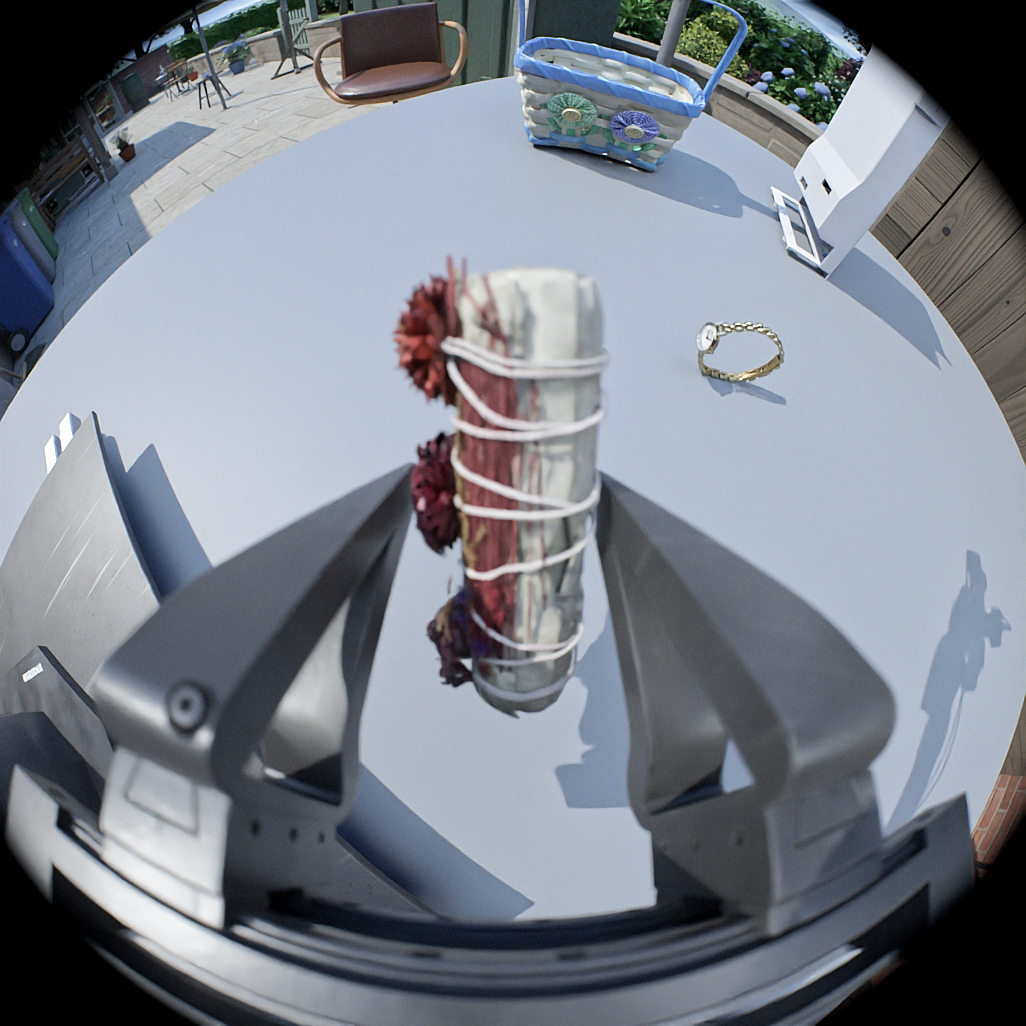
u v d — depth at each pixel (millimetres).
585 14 882
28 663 117
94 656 136
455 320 63
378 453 220
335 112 1695
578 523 81
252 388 227
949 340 324
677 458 230
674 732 64
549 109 250
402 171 294
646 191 304
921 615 214
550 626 88
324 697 65
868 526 229
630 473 226
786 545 221
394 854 166
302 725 61
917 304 330
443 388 75
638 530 71
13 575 137
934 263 344
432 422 227
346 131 325
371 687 190
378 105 1711
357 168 296
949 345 320
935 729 188
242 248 263
